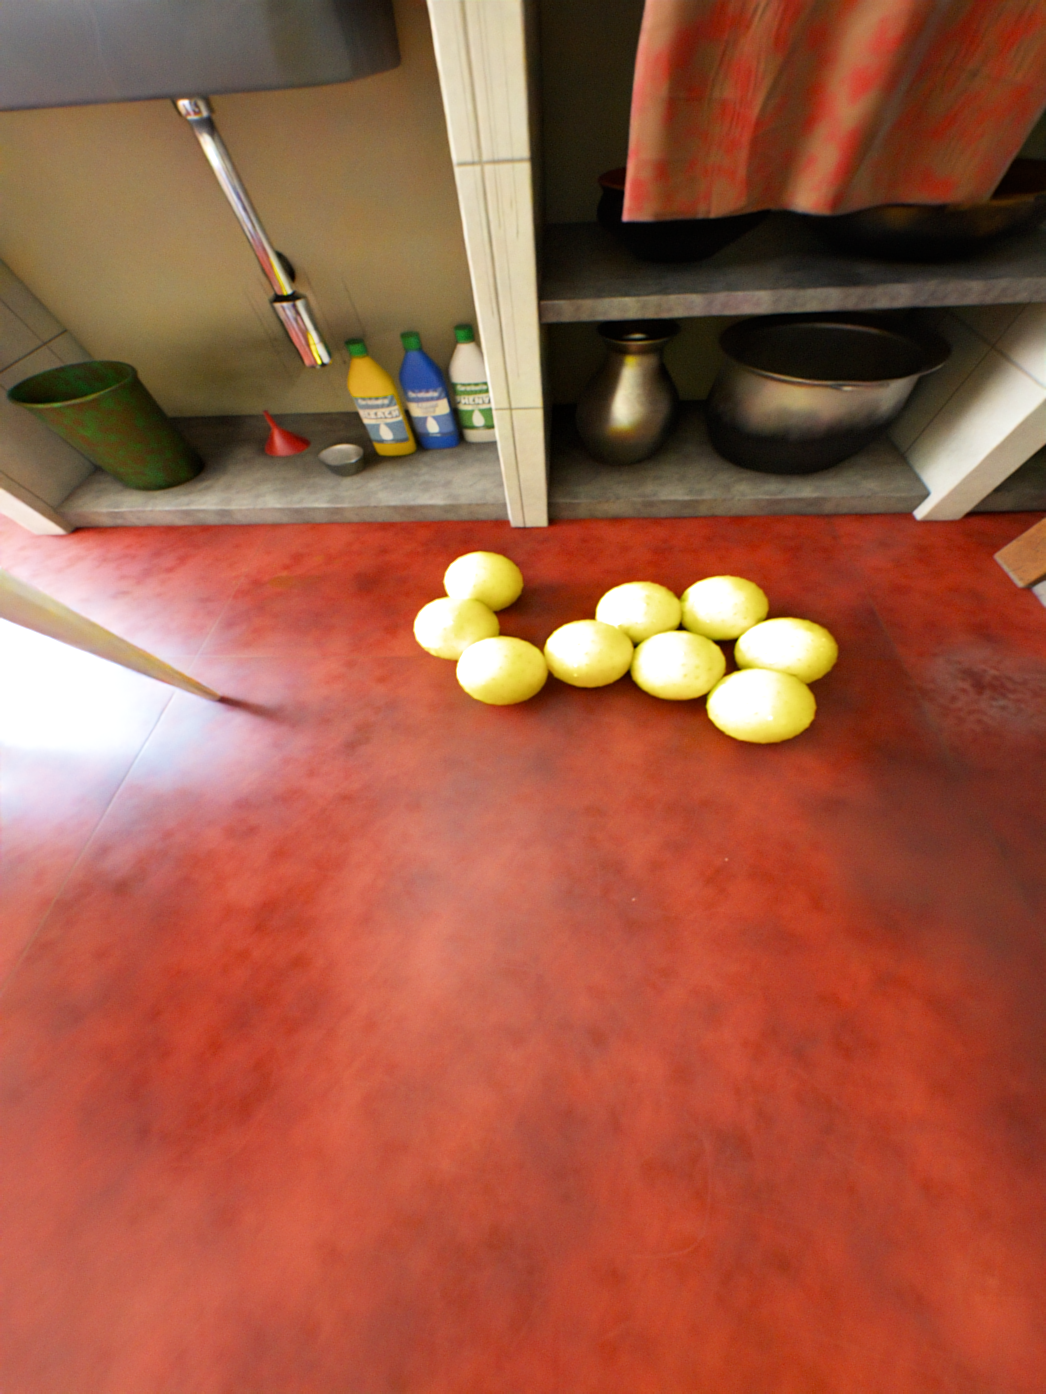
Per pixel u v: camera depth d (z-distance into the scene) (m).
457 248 0.912
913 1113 0.458
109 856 0.643
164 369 1.157
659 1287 0.404
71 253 0.937
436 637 0.714
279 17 0.423
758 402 0.843
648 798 0.653
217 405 1.245
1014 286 0.604
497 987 0.534
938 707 0.713
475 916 0.578
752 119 0.395
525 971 0.542
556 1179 0.444
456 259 0.929
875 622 0.815
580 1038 0.504
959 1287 0.396
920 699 0.723
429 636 0.719
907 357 0.873
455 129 0.466
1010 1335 0.381
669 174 0.428
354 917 0.584
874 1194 0.429
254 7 0.417
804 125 0.403
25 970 0.568
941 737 0.685
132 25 0.428
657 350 0.824
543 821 0.642
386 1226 0.432
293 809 0.670
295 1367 0.389
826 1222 0.420
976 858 0.588
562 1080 0.485
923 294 0.615
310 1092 0.489
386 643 0.842
